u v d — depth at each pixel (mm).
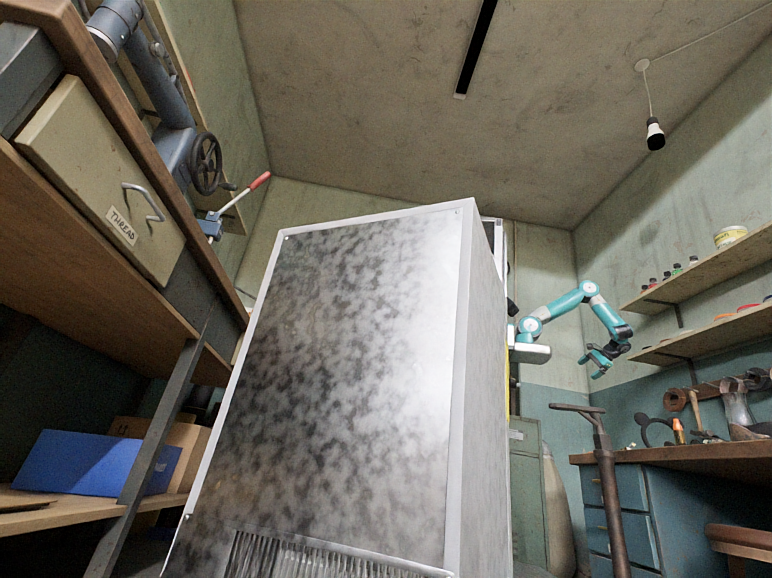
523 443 2171
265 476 655
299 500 612
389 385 641
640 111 2446
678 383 2127
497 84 2392
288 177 3378
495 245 1957
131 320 1109
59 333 1373
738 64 2173
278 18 2243
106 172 677
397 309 705
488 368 777
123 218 735
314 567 566
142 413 1993
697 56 2154
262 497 639
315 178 3339
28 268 866
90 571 946
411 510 541
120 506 975
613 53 2176
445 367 616
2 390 1213
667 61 2187
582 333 3056
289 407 699
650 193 2609
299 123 2850
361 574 530
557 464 2615
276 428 689
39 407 1358
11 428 1272
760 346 1764
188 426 1591
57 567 1326
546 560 1951
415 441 582
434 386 609
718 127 2205
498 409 846
